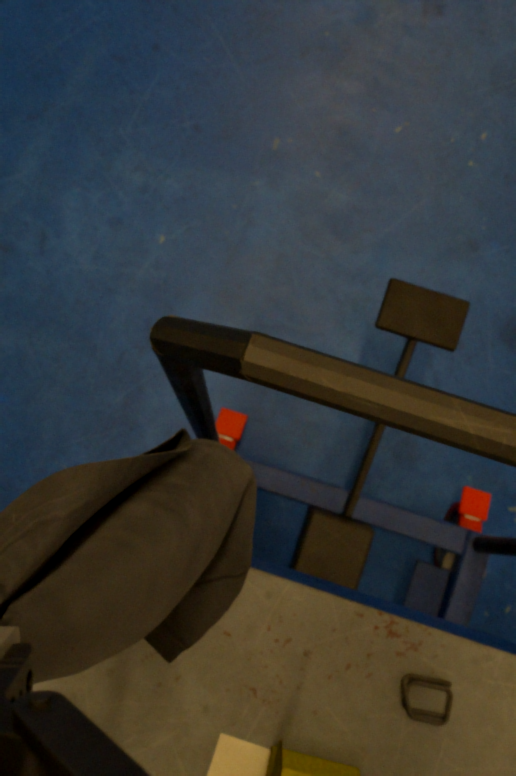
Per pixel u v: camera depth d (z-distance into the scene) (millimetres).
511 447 357
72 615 269
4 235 1382
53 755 153
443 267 1359
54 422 1360
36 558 258
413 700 538
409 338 1000
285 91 1385
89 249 1377
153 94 1391
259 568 554
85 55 1398
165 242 1374
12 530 261
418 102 1378
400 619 541
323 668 540
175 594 390
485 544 1081
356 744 537
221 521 462
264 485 1155
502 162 1367
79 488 301
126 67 1395
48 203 1384
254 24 1394
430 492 1336
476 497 1239
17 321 1372
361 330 1356
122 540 334
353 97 1381
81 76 1396
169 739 540
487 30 1382
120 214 1379
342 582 1109
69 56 1399
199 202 1377
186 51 1394
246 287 1366
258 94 1386
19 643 218
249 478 553
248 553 551
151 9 1400
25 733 165
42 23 1404
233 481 505
